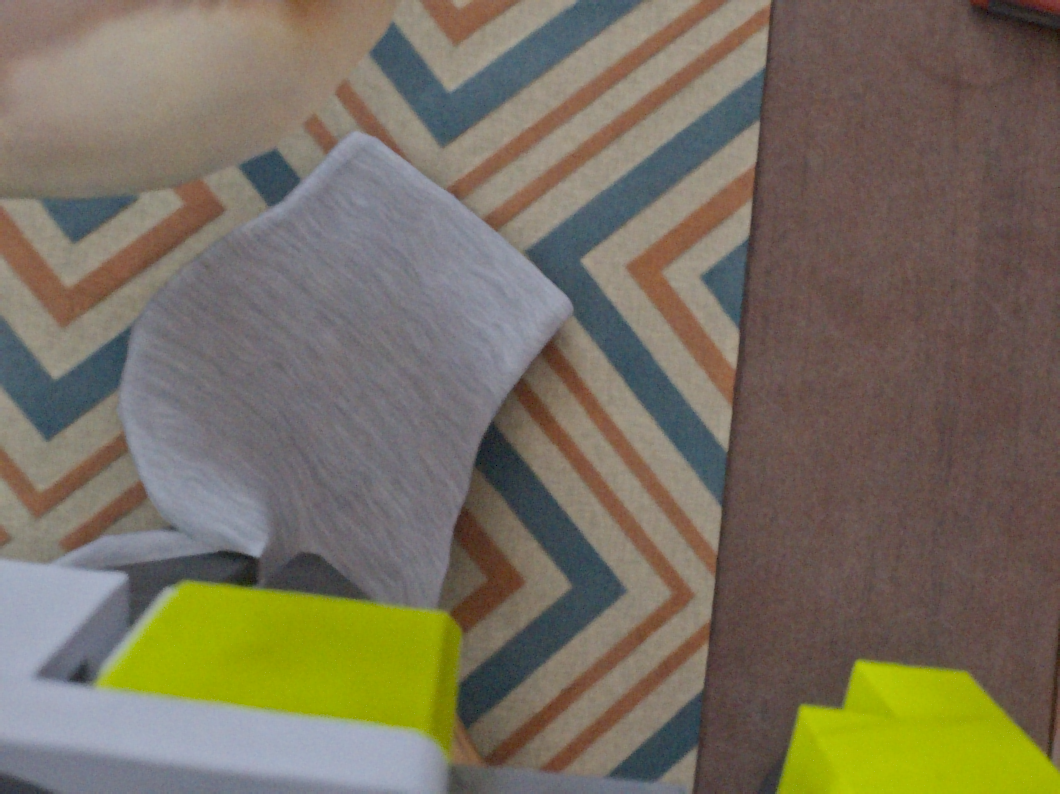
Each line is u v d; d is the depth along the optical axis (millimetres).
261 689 50
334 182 176
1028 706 209
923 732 66
